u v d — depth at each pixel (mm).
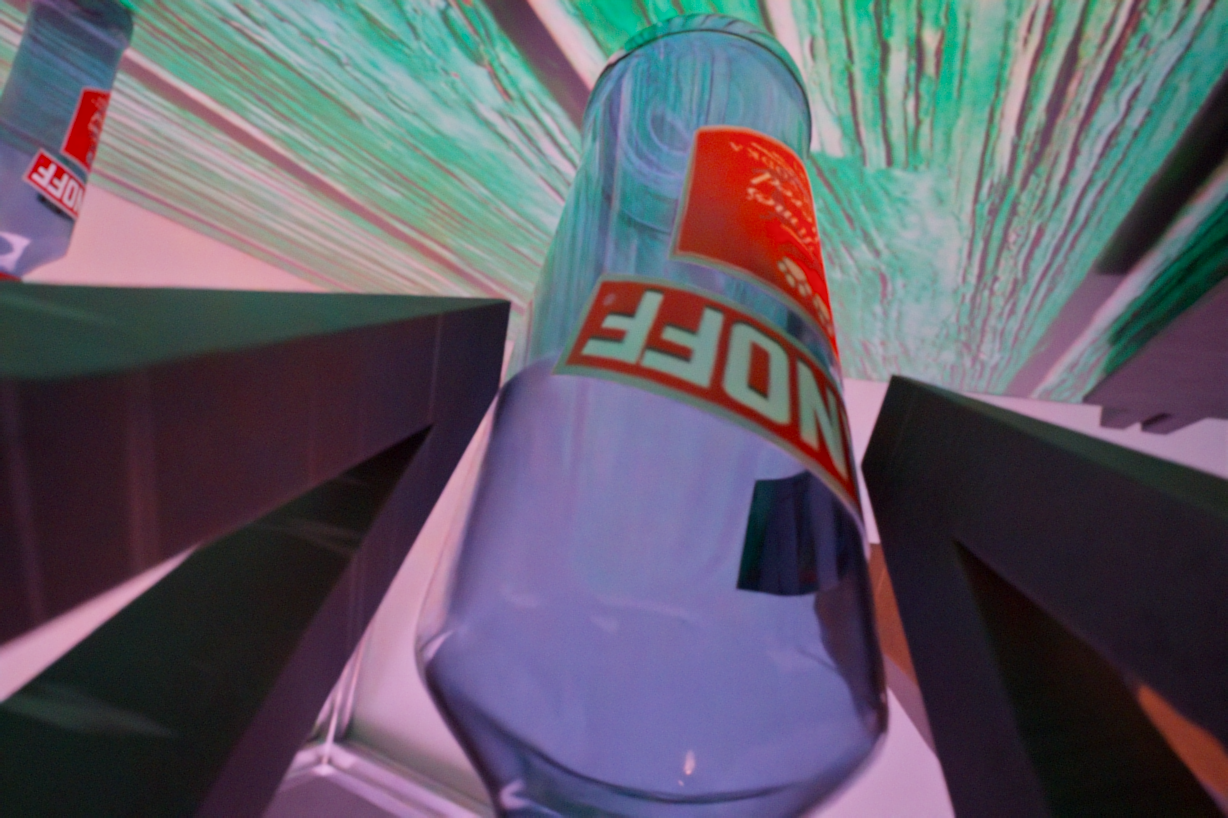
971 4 216
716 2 239
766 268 77
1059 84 243
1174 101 240
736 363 65
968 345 555
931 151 299
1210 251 334
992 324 496
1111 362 523
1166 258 349
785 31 246
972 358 588
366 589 56
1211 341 315
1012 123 269
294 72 348
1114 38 218
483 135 374
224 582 50
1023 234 355
